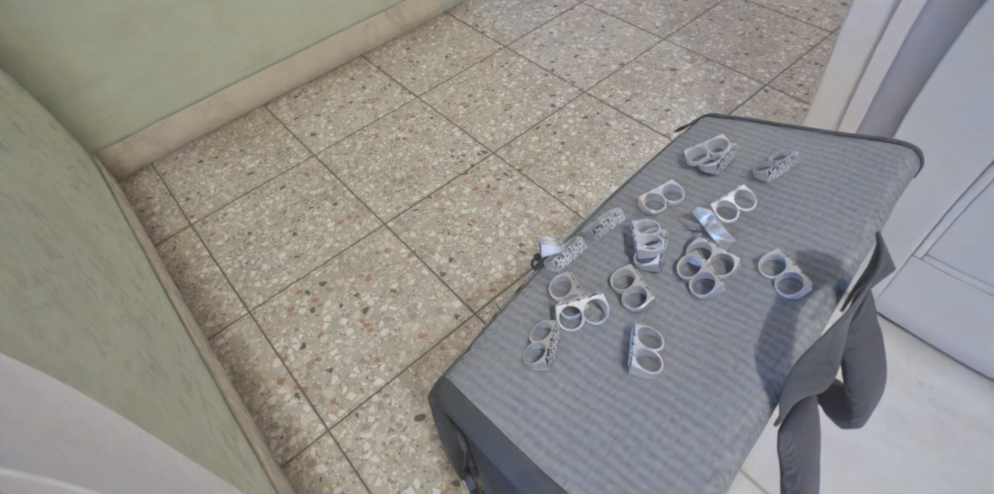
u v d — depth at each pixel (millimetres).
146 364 582
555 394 357
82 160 1091
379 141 1313
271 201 1214
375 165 1260
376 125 1352
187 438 544
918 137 712
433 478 814
